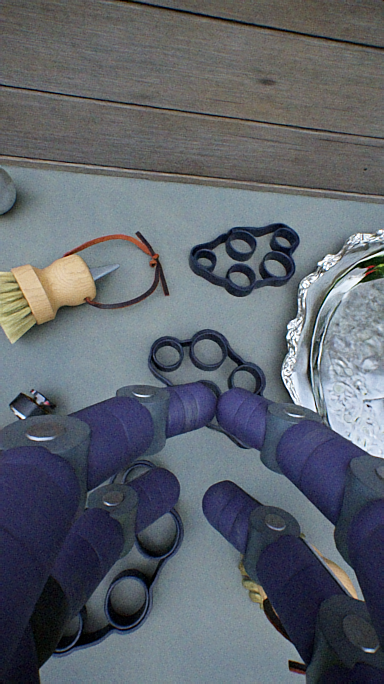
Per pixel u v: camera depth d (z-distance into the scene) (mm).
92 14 398
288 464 100
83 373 244
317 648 85
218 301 284
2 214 281
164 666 192
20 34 414
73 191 302
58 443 75
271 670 199
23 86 470
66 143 554
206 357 264
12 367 238
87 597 98
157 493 136
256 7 395
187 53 437
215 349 268
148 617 198
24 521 54
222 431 238
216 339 264
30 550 52
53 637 83
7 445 72
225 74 462
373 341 294
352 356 285
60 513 62
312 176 636
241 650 200
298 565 104
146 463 217
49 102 491
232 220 319
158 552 208
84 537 105
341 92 490
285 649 204
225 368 263
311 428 102
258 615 208
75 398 237
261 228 305
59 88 474
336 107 511
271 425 112
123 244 290
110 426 91
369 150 585
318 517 234
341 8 399
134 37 420
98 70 453
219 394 243
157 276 271
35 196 293
